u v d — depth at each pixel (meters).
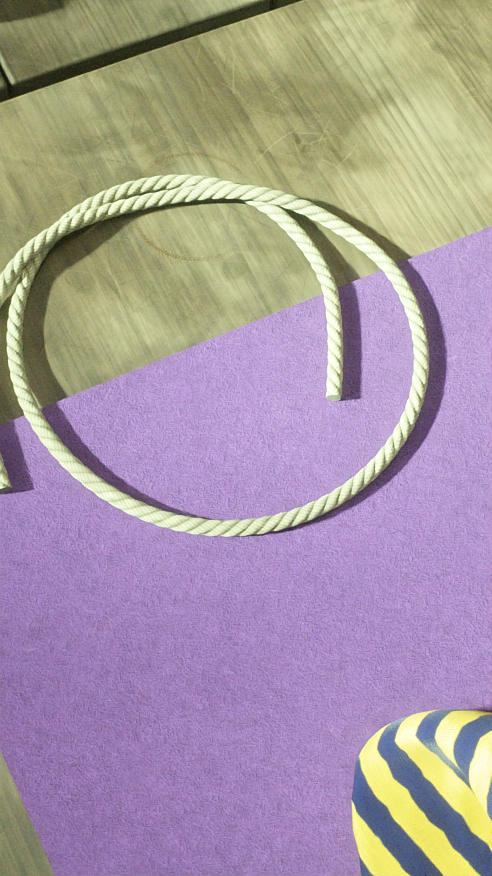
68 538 0.525
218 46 0.635
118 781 0.489
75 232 0.586
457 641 0.520
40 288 0.574
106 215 0.583
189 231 0.591
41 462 0.537
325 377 0.563
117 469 0.538
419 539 0.536
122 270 0.580
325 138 0.618
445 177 0.614
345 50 0.640
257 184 0.604
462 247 0.594
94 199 0.586
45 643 0.507
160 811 0.485
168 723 0.499
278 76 0.630
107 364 0.562
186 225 0.592
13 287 0.573
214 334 0.571
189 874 0.477
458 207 0.608
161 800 0.487
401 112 0.627
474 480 0.549
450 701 0.511
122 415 0.548
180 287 0.579
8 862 0.478
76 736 0.494
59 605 0.514
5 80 0.728
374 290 0.582
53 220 0.588
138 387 0.554
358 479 0.538
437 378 0.567
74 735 0.494
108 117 0.613
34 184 0.595
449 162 0.618
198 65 0.629
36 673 0.502
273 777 0.494
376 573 0.529
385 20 0.650
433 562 0.533
